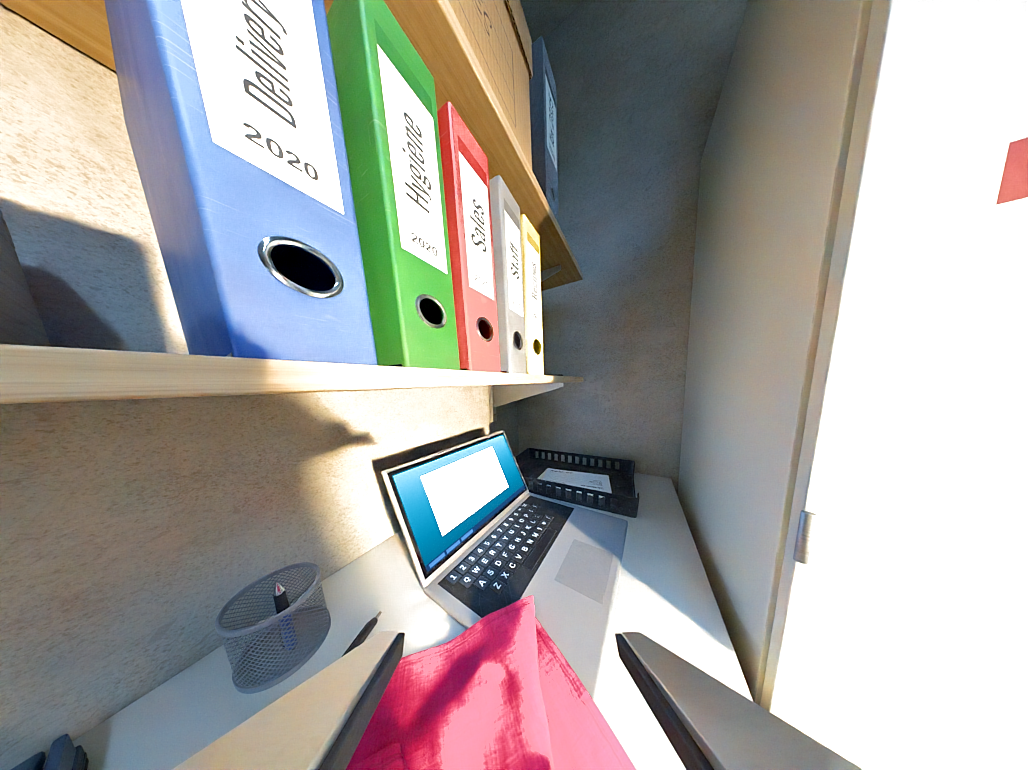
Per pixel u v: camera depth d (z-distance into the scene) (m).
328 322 0.118
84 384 0.063
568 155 0.655
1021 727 0.144
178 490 0.231
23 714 0.174
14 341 0.115
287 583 0.307
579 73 0.609
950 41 0.121
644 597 0.294
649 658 0.054
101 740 0.188
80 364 0.062
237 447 0.265
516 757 0.168
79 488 0.189
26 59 0.169
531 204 0.357
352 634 0.263
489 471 0.487
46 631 0.180
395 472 0.335
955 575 0.147
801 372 0.182
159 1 0.075
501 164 0.291
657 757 0.169
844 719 0.187
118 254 0.201
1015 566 0.136
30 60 0.170
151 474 0.218
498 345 0.265
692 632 0.251
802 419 0.183
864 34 0.143
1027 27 0.111
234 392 0.087
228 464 0.259
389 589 0.320
